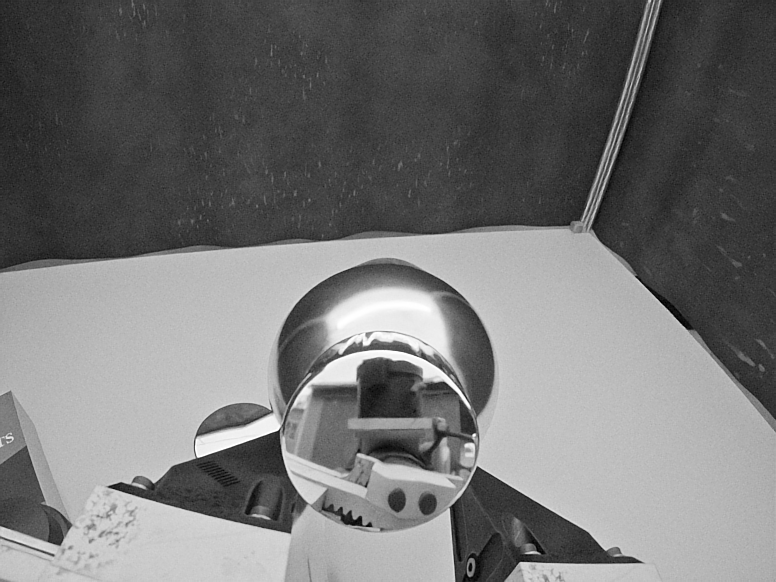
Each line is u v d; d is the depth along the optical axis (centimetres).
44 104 46.0
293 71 53.9
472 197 73.5
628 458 43.2
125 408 42.3
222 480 10.0
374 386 8.4
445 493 8.7
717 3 47.3
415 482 8.7
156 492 8.7
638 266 71.4
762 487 40.0
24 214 54.7
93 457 37.4
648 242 68.7
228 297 57.5
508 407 47.7
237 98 53.2
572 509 38.5
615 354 55.7
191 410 43.3
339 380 8.4
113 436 39.6
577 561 9.8
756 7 42.6
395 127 62.9
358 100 58.6
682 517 37.6
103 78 46.5
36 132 47.9
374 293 11.3
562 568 9.3
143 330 51.2
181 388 45.3
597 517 37.8
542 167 73.5
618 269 72.4
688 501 39.0
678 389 51.5
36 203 54.2
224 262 63.4
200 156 57.3
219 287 58.9
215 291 58.2
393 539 35.4
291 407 8.5
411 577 32.9
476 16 53.9
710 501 38.9
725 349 55.4
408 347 9.0
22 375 43.2
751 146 47.9
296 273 62.9
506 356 53.8
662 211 65.1
